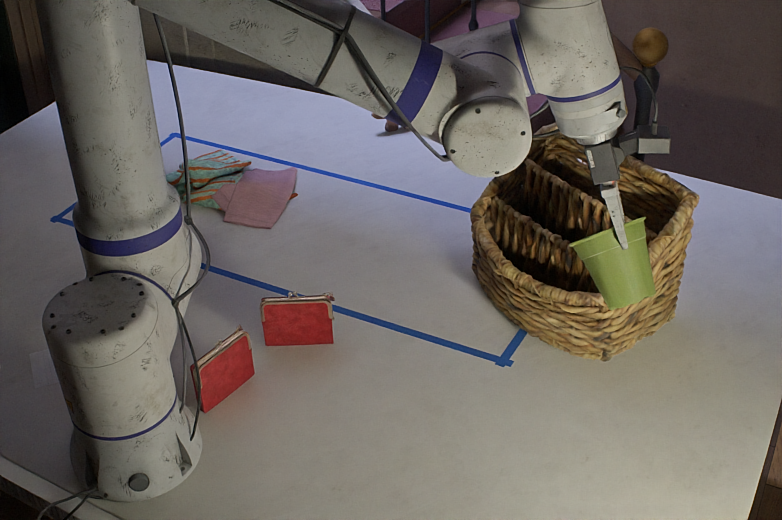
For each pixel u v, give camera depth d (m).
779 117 2.900
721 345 1.560
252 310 1.671
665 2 2.880
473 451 1.384
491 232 1.691
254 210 1.918
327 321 1.561
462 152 1.039
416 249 1.813
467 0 3.106
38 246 1.856
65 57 1.135
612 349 1.513
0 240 1.878
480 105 1.007
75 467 1.325
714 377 1.496
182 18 0.975
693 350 1.552
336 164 2.089
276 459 1.379
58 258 1.819
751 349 1.548
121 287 1.256
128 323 1.192
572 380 1.503
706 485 1.310
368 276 1.746
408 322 1.634
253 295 1.706
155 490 1.312
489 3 3.116
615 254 1.301
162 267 1.334
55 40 1.126
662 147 1.195
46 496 1.324
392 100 0.993
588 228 1.598
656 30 2.053
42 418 1.453
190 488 1.334
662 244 1.447
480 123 1.016
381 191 1.990
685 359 1.534
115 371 1.198
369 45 0.992
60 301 1.233
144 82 1.211
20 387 1.513
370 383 1.510
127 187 1.253
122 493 1.300
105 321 1.197
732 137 3.018
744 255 1.772
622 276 1.304
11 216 1.954
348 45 0.982
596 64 1.131
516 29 1.138
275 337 1.576
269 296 1.703
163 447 1.309
